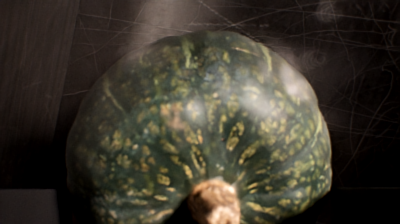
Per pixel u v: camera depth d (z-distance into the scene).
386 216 0.086
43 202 0.097
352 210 0.100
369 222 0.093
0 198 0.081
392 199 0.084
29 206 0.091
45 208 0.098
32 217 0.092
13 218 0.085
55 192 0.103
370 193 0.092
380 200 0.088
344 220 0.105
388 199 0.085
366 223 0.094
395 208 0.083
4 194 0.082
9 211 0.084
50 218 0.100
